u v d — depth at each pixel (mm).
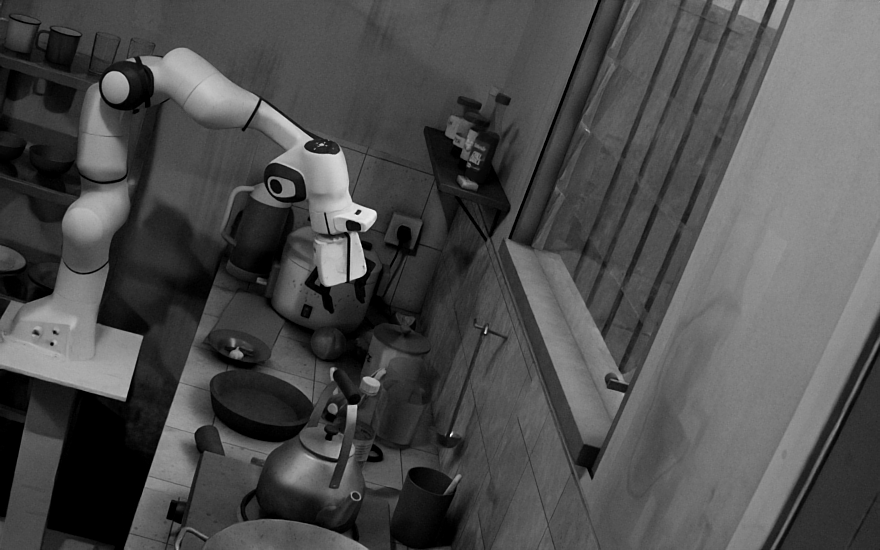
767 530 1008
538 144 2434
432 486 2126
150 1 2898
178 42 2942
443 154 2770
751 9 3366
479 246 2697
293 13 2937
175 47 2946
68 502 3173
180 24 2926
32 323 2480
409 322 3018
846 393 961
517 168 2568
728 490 1129
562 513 1578
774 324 1141
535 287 2147
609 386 1517
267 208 2968
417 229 3125
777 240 1187
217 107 2264
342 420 2080
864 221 1020
